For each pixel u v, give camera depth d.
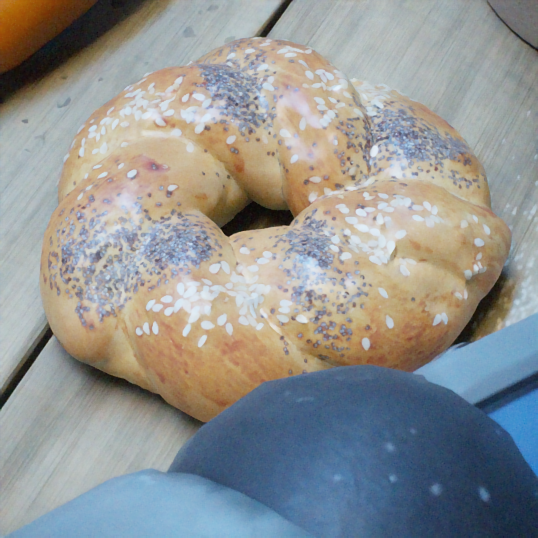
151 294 0.240
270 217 0.281
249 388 0.237
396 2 0.315
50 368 0.262
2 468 0.250
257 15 0.313
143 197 0.249
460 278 0.249
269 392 0.053
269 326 0.239
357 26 0.311
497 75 0.301
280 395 0.052
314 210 0.252
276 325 0.239
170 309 0.237
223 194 0.263
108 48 0.309
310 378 0.053
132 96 0.268
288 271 0.240
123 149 0.260
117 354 0.246
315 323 0.238
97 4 0.317
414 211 0.246
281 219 0.280
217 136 0.259
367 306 0.237
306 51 0.271
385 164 0.258
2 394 0.261
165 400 0.247
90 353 0.245
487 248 0.251
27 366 0.266
